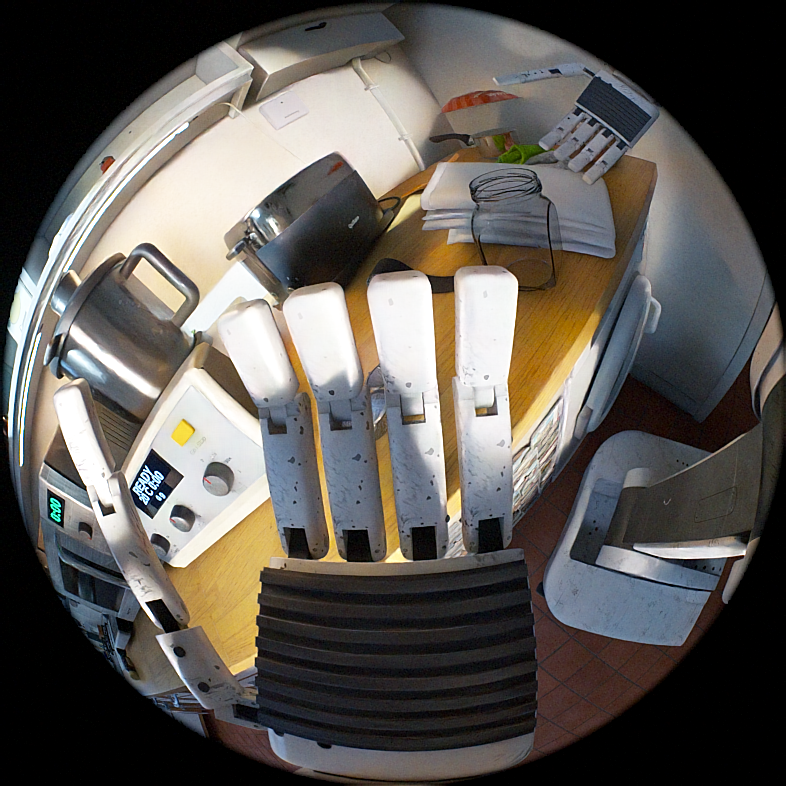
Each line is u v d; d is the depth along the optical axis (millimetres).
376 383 253
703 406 561
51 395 287
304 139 443
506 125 475
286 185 283
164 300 460
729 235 163
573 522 507
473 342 62
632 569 266
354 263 407
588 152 157
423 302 56
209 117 246
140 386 229
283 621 51
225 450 203
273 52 158
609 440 548
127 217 295
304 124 415
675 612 212
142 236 348
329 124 445
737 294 234
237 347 62
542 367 194
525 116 404
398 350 64
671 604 236
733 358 339
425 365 67
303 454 78
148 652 206
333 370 67
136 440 206
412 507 74
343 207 366
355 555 74
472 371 68
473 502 73
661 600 263
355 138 503
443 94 476
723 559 181
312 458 83
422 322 59
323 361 65
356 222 394
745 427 420
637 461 479
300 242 327
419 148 605
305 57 201
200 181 369
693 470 182
